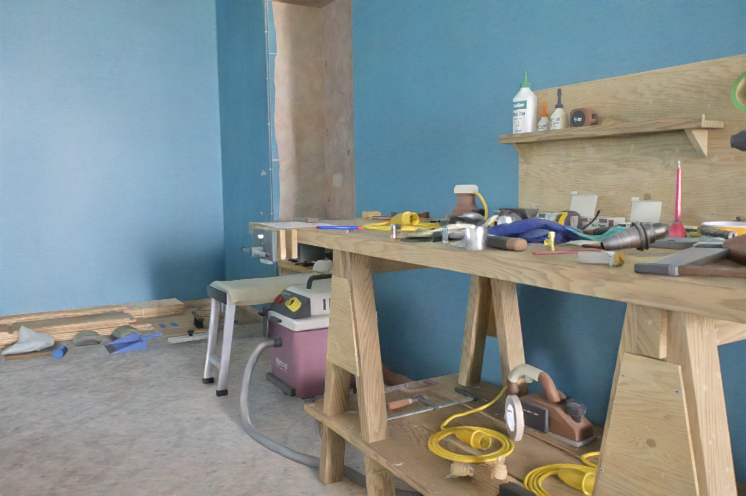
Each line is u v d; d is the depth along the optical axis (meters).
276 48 4.305
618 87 1.849
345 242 1.842
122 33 4.845
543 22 2.183
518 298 2.373
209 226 5.290
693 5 1.722
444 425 2.007
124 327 4.302
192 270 5.248
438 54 2.696
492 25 2.401
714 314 0.904
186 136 5.141
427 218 2.625
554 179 2.081
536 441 1.882
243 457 2.413
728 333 1.107
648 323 1.032
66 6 4.645
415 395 2.300
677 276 1.006
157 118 5.019
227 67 5.025
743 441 1.679
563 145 2.039
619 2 1.920
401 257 1.592
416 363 2.986
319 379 2.861
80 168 4.773
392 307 3.138
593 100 1.928
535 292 2.296
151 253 5.075
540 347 2.292
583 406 1.866
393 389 2.327
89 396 3.136
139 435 2.639
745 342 1.658
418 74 2.828
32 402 3.061
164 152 5.065
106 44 4.796
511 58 2.326
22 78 4.542
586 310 2.101
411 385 2.413
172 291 5.180
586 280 1.096
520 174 2.213
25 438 2.626
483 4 2.437
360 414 1.925
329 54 4.382
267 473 2.277
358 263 1.933
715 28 1.674
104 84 4.810
